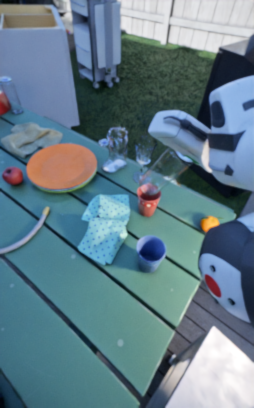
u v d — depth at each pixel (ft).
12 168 2.622
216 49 13.002
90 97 9.494
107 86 10.189
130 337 1.703
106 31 8.529
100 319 1.778
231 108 0.852
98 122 8.229
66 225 2.359
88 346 1.761
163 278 2.000
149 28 14.574
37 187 2.620
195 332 3.825
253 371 1.813
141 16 14.342
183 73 11.318
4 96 3.846
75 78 10.799
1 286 1.940
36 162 2.864
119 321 1.771
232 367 1.821
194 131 0.977
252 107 0.861
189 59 12.559
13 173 2.590
